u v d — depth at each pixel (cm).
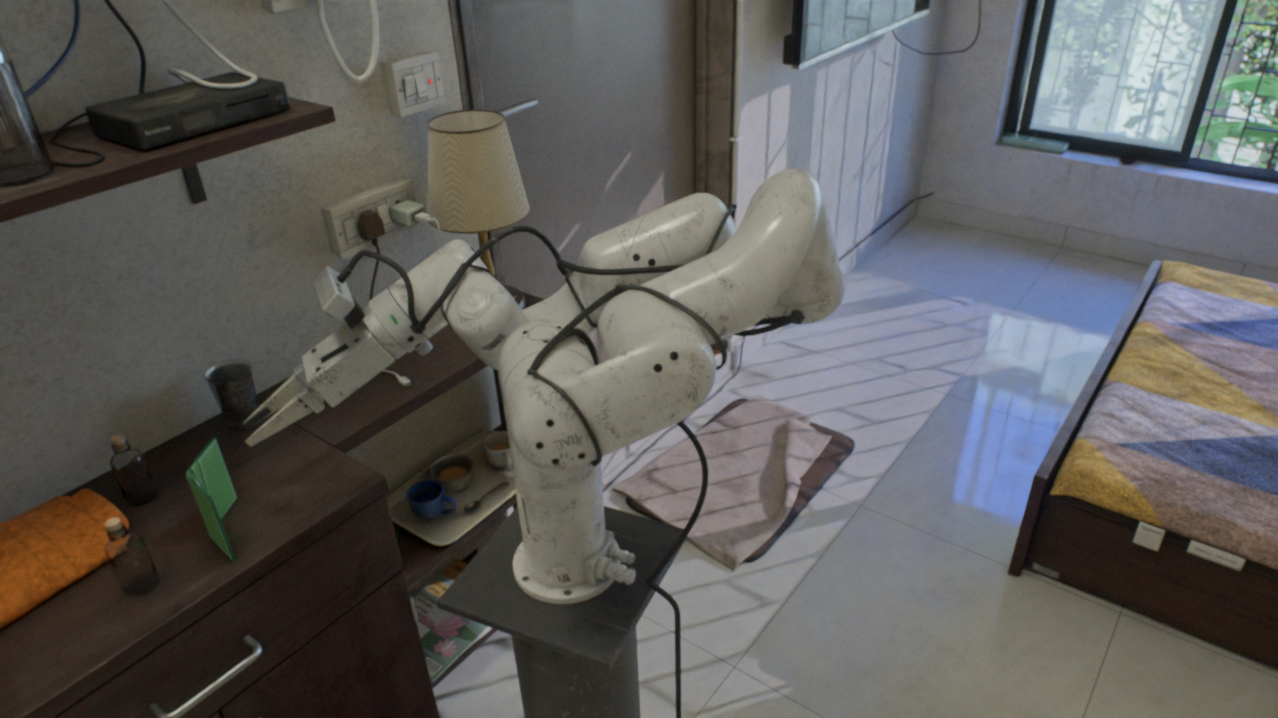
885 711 165.6
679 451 233.8
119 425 120.3
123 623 96.8
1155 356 212.6
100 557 104.1
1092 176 322.9
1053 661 174.1
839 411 250.2
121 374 118.5
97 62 104.8
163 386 123.8
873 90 296.5
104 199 110.1
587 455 79.1
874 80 294.6
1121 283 312.3
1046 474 179.2
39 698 88.5
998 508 213.1
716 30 216.7
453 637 168.8
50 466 114.5
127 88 108.3
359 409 131.7
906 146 338.7
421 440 169.7
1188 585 172.8
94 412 117.0
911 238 351.3
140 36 107.7
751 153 241.2
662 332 77.2
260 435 96.8
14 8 96.5
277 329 136.2
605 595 96.7
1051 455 184.5
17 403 108.9
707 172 237.8
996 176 344.6
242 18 117.3
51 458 114.3
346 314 93.1
